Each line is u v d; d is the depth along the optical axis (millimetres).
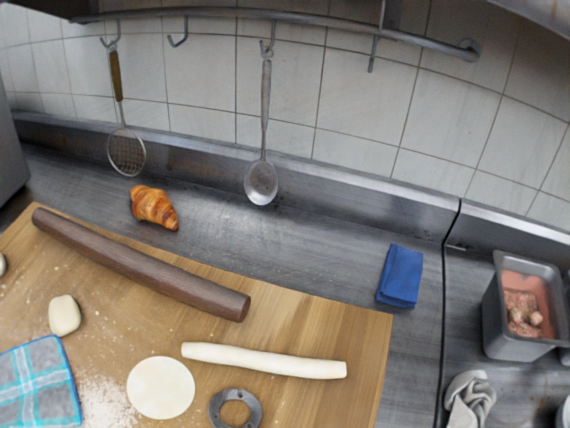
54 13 473
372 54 447
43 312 437
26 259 509
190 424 351
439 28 432
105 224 633
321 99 576
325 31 497
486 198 584
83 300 467
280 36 523
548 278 470
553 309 429
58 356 382
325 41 508
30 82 743
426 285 566
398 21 444
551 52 373
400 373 443
